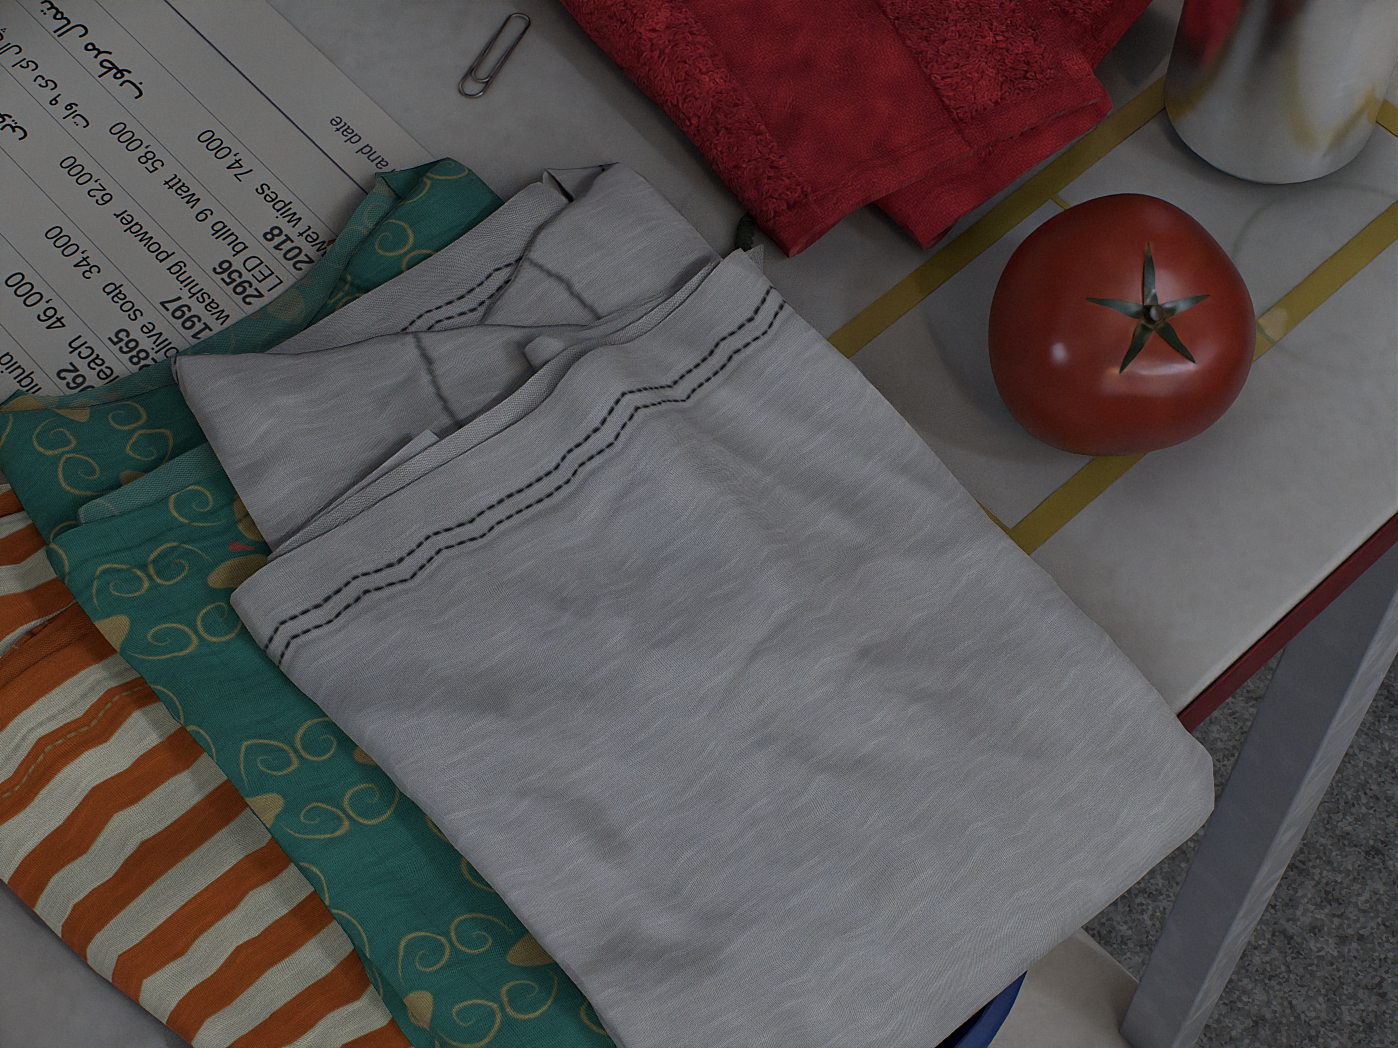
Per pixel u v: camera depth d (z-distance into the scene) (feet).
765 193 2.176
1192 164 2.255
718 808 1.823
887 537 1.986
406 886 1.823
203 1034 1.800
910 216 2.164
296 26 2.334
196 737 1.875
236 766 1.859
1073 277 1.968
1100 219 1.986
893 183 2.151
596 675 1.870
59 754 1.898
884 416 2.040
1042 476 2.089
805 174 2.165
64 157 2.252
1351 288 2.187
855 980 1.774
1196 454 2.101
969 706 1.889
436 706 1.848
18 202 2.227
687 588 1.916
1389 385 2.136
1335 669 2.936
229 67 2.305
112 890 1.862
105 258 2.196
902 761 1.840
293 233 2.210
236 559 1.966
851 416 2.037
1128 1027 4.120
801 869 1.794
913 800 1.825
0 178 2.240
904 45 2.198
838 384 2.047
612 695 1.863
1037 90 2.185
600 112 2.283
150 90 2.292
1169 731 1.925
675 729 1.851
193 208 2.224
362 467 1.987
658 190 2.195
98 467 2.038
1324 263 2.199
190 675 1.896
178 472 2.010
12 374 2.135
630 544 1.945
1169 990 3.895
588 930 1.766
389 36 2.328
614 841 1.812
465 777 1.821
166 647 1.908
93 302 2.173
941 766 1.843
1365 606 2.805
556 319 2.081
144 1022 1.851
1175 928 3.735
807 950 1.771
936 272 2.193
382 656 1.874
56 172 2.244
